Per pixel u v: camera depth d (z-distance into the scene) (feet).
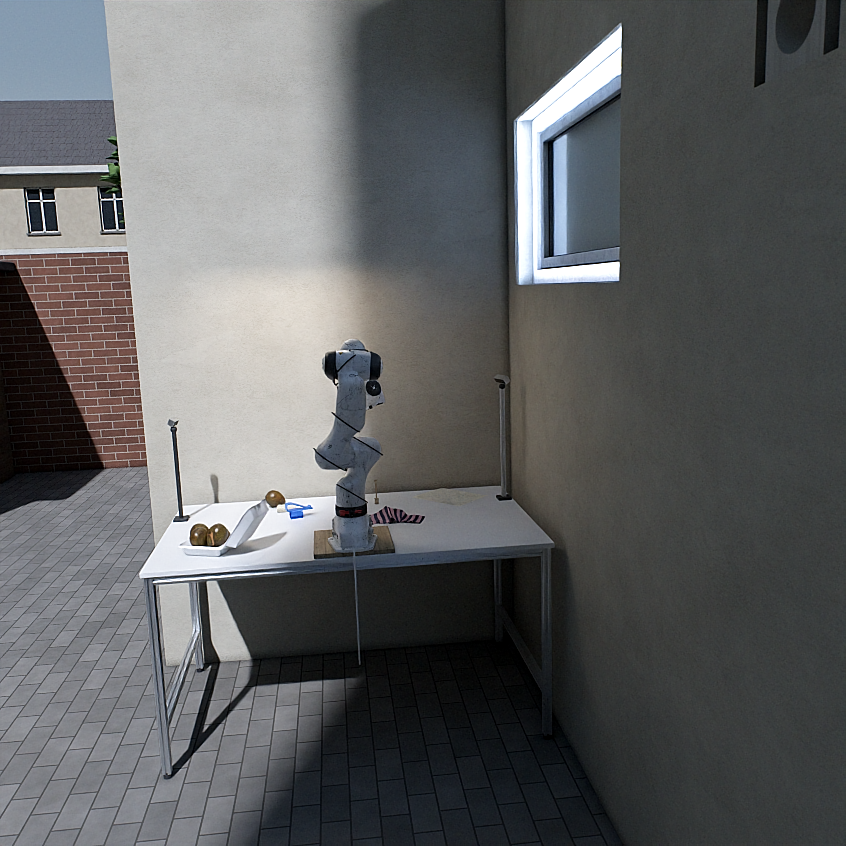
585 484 8.917
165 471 12.115
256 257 11.747
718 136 5.532
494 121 11.804
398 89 11.580
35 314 26.290
